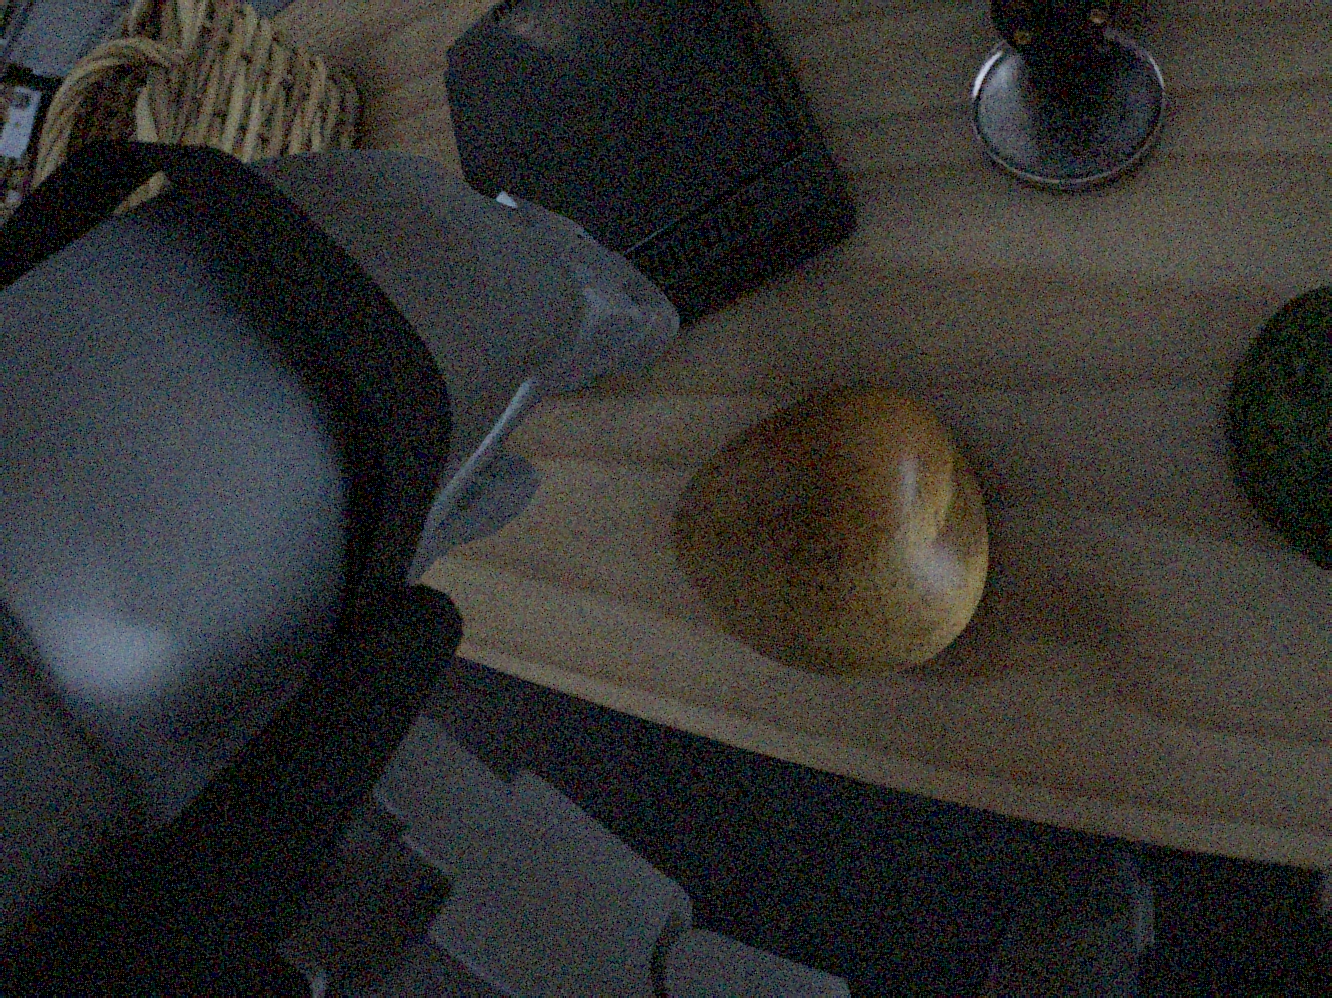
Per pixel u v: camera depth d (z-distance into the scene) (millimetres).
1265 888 710
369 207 63
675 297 235
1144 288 180
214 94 303
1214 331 170
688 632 256
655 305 158
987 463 203
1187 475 173
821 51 235
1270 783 155
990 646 200
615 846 66
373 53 391
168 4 276
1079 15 149
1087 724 184
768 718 238
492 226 81
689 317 252
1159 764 172
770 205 210
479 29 289
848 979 1012
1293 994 661
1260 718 158
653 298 155
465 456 68
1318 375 115
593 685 278
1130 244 182
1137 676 178
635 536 270
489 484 169
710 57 218
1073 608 188
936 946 944
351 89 387
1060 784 186
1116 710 180
